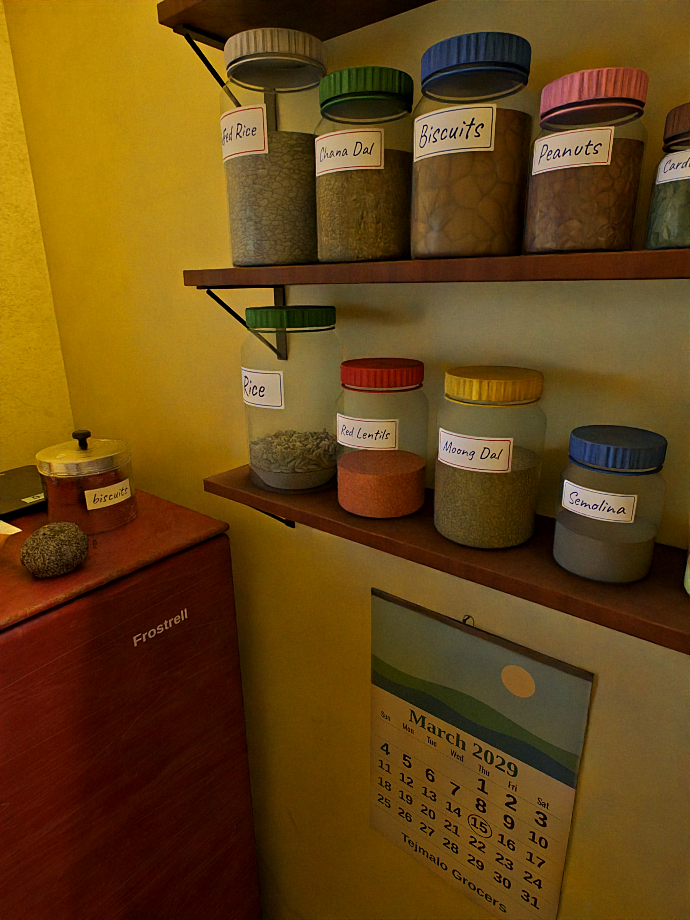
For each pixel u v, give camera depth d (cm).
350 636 84.3
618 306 50.3
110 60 86.0
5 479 101.3
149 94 82.4
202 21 56.8
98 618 70.4
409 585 74.3
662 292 47.9
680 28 42.9
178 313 91.1
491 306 57.7
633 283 49.1
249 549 95.0
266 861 119.3
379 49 58.4
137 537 81.2
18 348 113.2
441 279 44.6
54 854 71.6
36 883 70.3
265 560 92.9
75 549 70.3
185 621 81.8
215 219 80.2
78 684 69.9
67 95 95.4
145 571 75.2
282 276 55.1
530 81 50.3
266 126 54.3
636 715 58.9
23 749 65.7
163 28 77.2
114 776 76.8
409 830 85.8
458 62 42.5
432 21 54.3
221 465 94.0
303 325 61.0
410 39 56.1
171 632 80.1
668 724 57.0
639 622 41.4
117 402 110.5
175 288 89.9
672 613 41.8
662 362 49.2
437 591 71.6
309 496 65.9
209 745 90.6
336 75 48.8
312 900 111.1
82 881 75.8
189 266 86.4
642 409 51.2
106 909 79.9
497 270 41.5
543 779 67.9
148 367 100.5
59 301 115.1
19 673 63.7
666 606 42.7
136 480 113.6
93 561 74.3
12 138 105.7
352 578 80.9
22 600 65.3
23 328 113.3
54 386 120.2
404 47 56.7
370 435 55.9
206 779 91.5
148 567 76.0
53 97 98.1
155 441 105.3
